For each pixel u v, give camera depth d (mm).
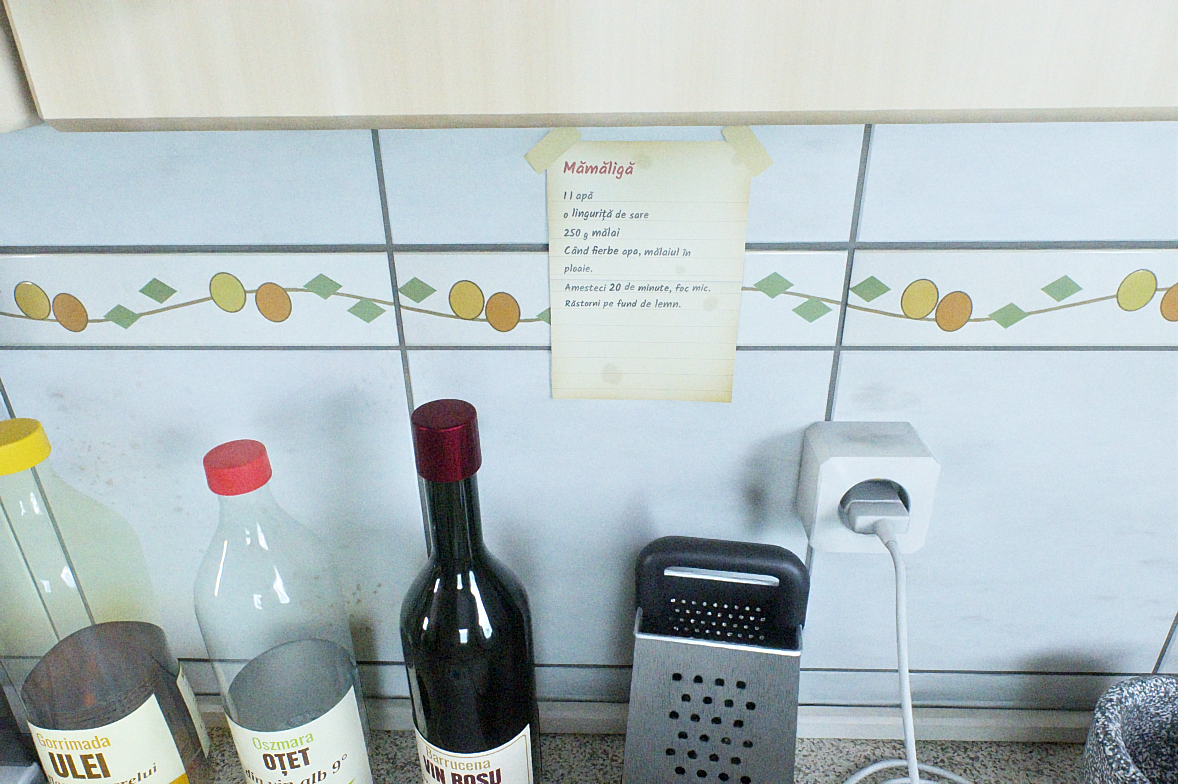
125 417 494
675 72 95
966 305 441
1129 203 413
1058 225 420
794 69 95
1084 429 474
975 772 554
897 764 556
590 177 416
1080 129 398
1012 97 95
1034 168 407
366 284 448
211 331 464
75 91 99
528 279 443
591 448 492
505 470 502
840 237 427
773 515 510
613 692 586
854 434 463
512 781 470
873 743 576
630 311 448
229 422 493
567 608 551
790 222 424
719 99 97
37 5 95
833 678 572
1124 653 552
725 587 462
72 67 98
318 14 94
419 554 534
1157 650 550
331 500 517
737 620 473
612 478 502
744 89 96
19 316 464
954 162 407
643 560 423
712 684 424
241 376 478
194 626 571
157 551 541
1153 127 396
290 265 444
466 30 94
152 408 490
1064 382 461
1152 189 410
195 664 588
